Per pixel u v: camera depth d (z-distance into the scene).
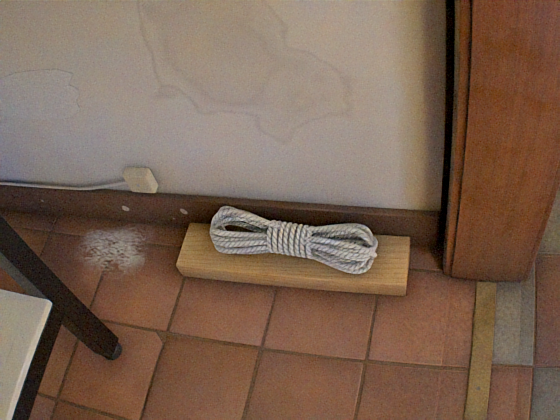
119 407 0.850
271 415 0.803
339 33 0.627
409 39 0.610
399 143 0.754
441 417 0.750
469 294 0.857
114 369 0.894
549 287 0.831
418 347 0.823
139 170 0.931
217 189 0.940
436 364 0.801
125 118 0.838
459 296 0.859
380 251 0.893
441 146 0.739
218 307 0.932
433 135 0.726
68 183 1.036
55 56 0.753
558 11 0.454
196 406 0.832
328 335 0.866
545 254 0.869
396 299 0.879
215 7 0.633
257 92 0.735
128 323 0.944
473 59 0.530
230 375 0.855
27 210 1.145
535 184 0.655
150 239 1.044
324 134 0.774
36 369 0.689
